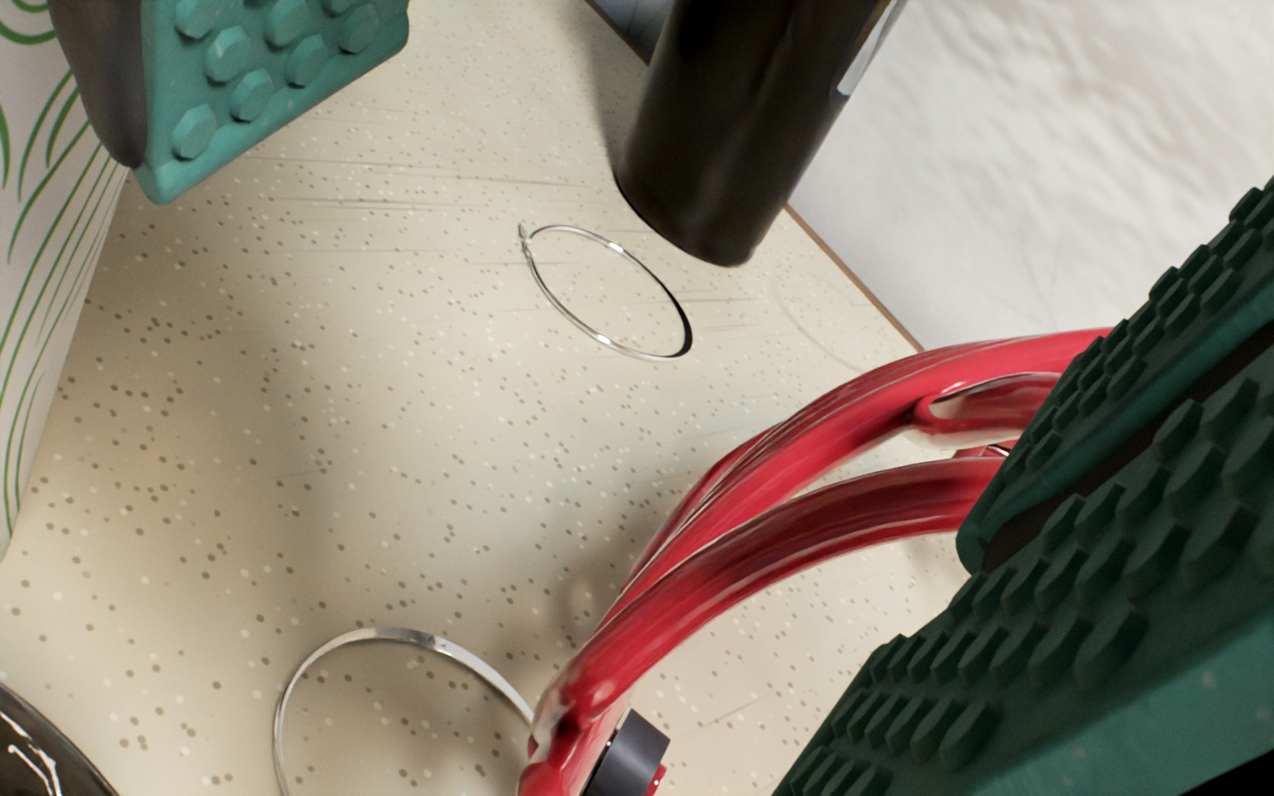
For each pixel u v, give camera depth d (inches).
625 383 14.37
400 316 12.73
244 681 8.33
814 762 2.59
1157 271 18.88
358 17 2.83
